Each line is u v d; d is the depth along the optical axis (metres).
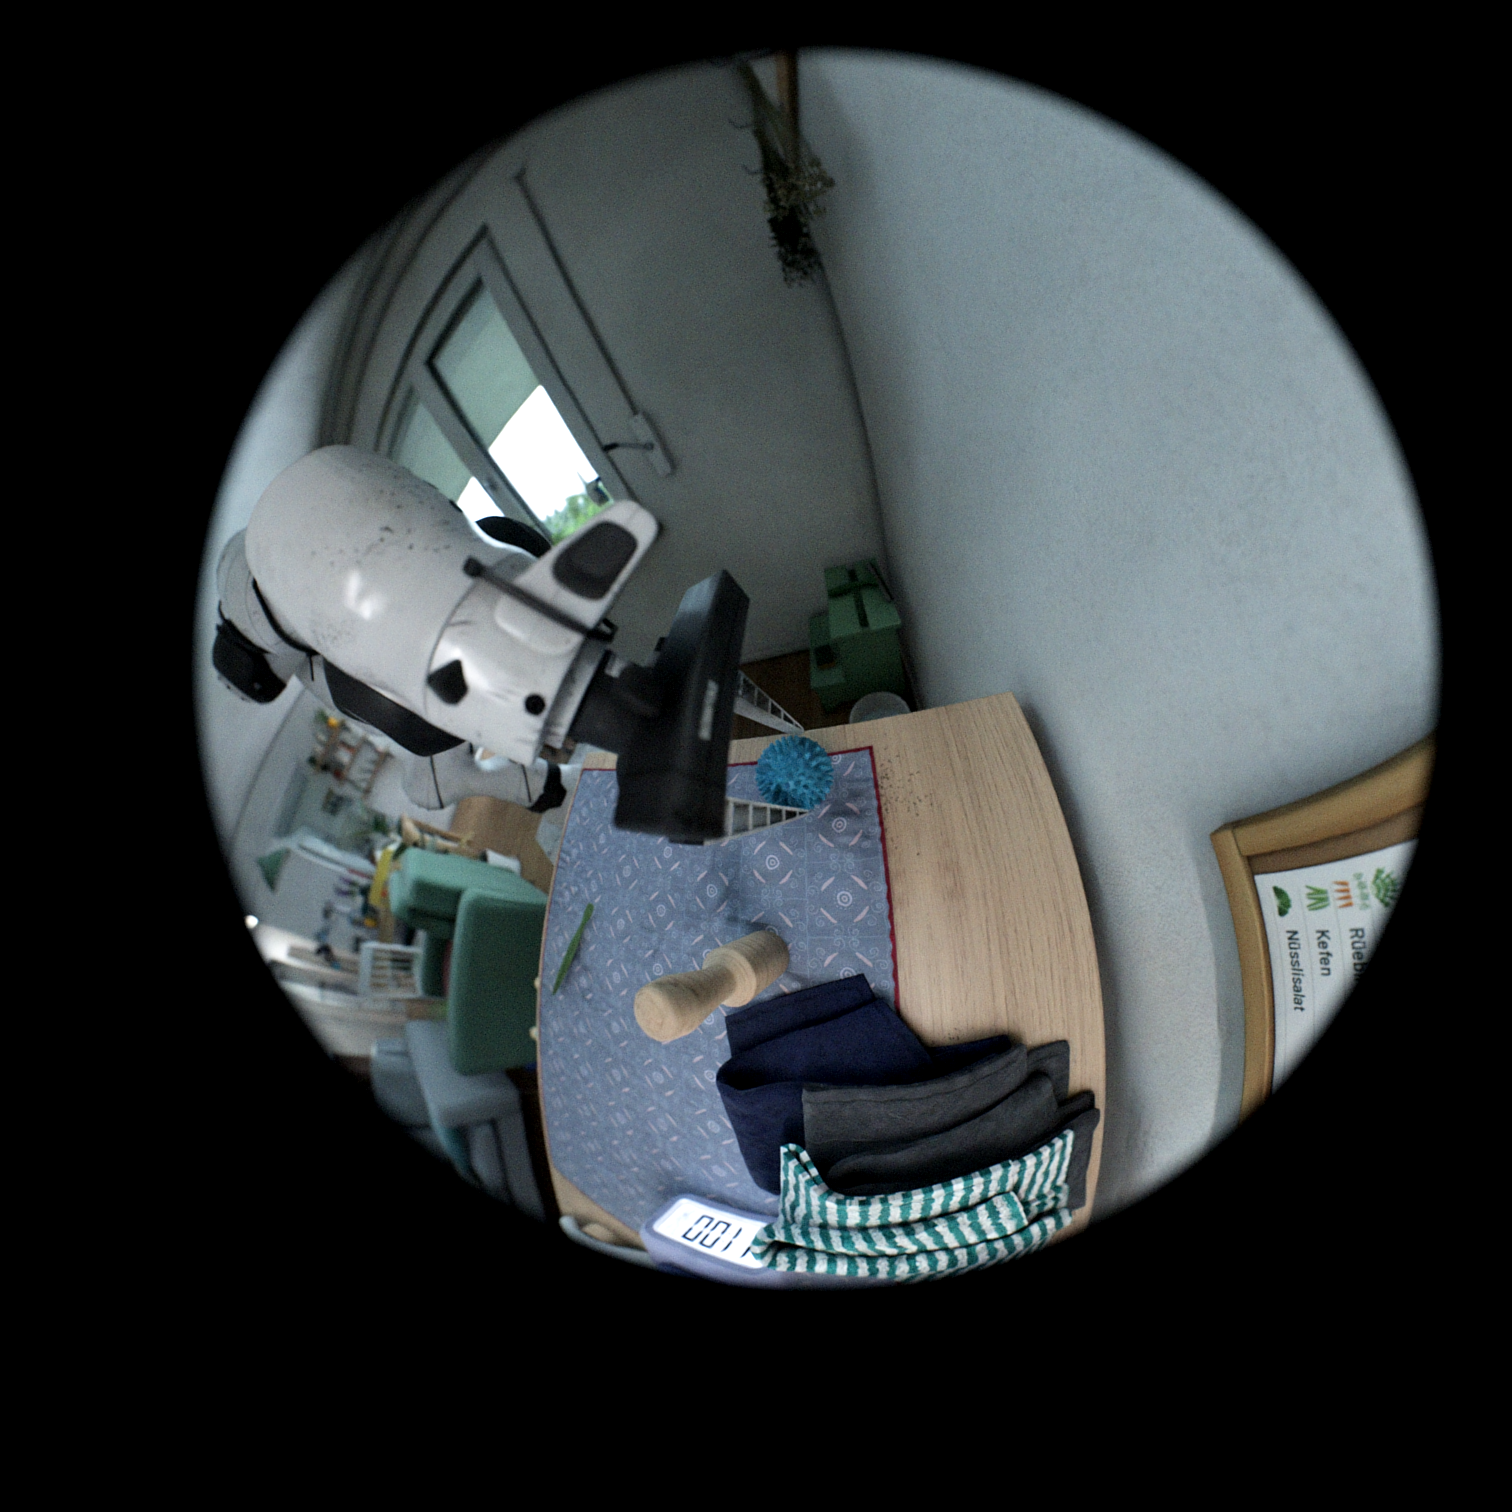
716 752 0.086
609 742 0.102
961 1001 0.100
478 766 0.260
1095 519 0.107
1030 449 0.136
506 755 0.065
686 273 0.248
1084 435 0.087
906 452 0.409
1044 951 0.102
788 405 0.590
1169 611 0.073
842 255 0.182
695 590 0.132
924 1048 0.081
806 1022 0.110
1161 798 0.080
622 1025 0.107
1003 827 0.174
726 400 0.560
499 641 0.055
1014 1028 0.072
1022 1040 0.062
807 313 0.380
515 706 0.060
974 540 0.286
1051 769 0.205
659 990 0.067
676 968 0.153
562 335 0.275
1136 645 0.100
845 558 1.027
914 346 0.203
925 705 0.904
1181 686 0.071
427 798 0.159
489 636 0.053
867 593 0.857
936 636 0.587
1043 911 0.122
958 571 0.367
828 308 0.369
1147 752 0.094
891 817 0.209
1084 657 0.149
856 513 0.879
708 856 0.224
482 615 0.051
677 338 0.392
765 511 0.861
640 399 0.507
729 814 0.135
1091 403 0.070
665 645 0.110
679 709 0.079
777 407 0.592
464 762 0.233
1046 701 0.209
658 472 0.679
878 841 0.199
